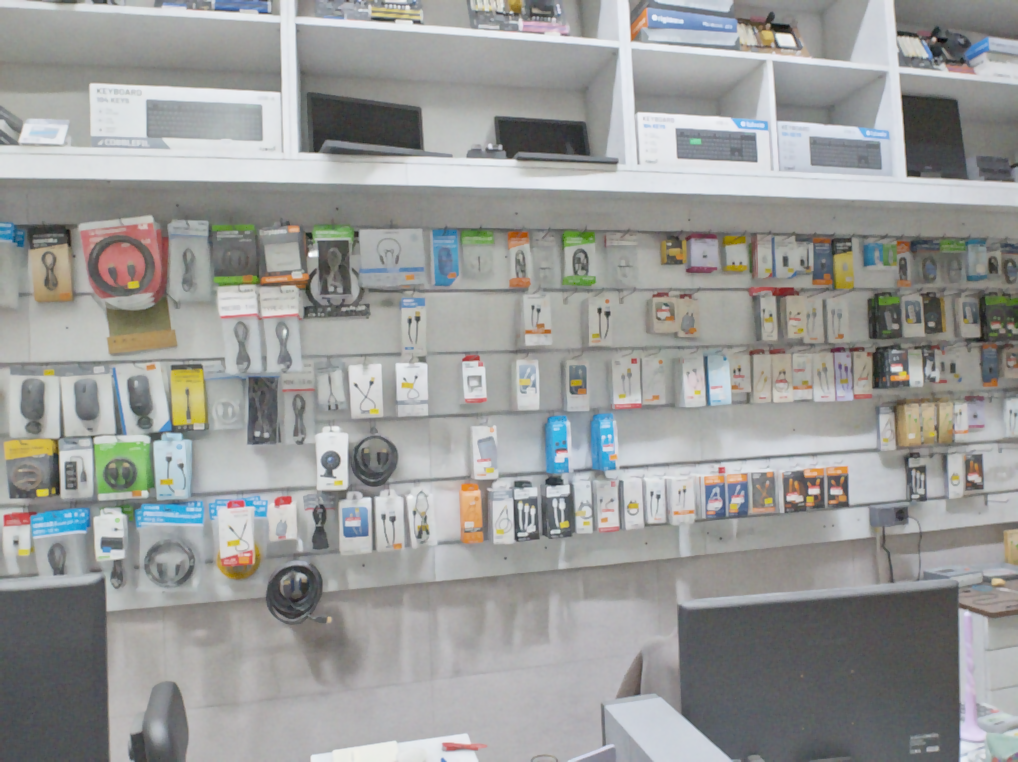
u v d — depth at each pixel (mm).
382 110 2240
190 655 2133
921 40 2584
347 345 2241
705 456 2506
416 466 2277
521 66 2267
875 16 2434
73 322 2065
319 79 2269
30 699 962
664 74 2363
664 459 2470
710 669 1301
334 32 2007
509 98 2410
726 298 2546
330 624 2229
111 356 2086
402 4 2073
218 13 1902
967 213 2803
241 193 2185
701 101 2574
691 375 2413
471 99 2380
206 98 1901
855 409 2652
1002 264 2834
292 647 2201
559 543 2375
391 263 2152
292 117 1936
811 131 2317
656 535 2454
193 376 2081
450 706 2305
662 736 1196
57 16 1843
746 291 2564
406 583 2257
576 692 2402
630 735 1208
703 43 2247
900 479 2687
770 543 2552
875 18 2435
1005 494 2799
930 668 1344
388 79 2319
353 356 2261
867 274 2685
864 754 1332
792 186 2282
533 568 2352
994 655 2281
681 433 2488
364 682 2246
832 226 2657
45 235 2008
